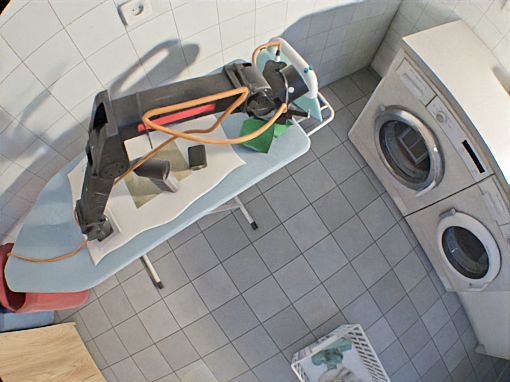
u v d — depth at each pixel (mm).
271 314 1476
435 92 918
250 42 1052
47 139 778
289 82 479
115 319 1420
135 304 1453
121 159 384
